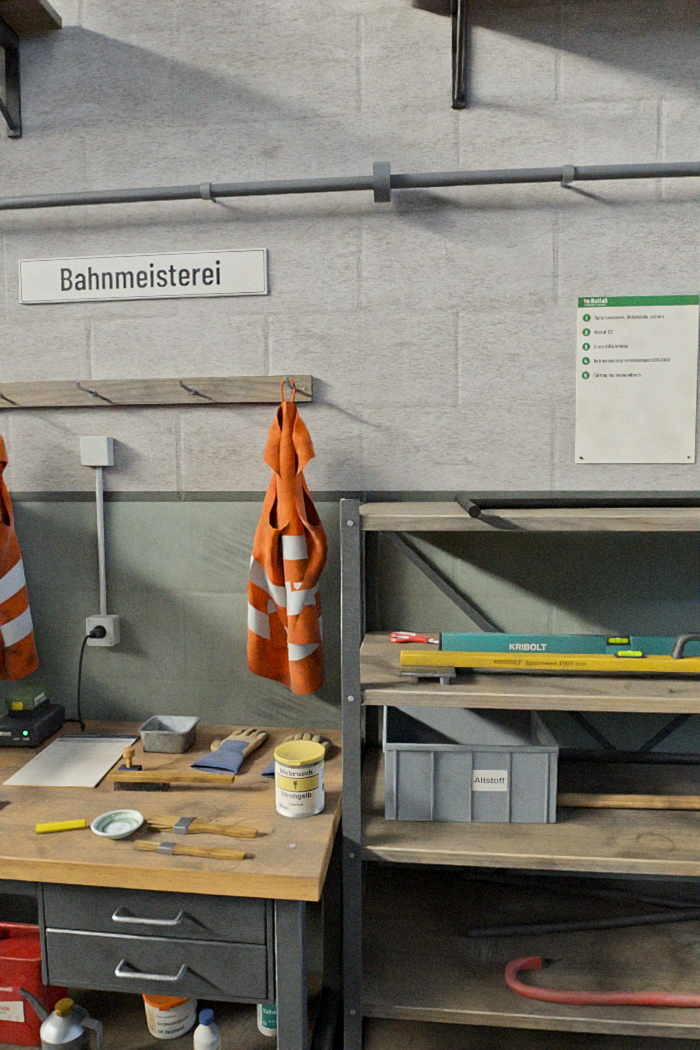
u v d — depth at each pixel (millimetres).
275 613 1820
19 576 1854
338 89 1729
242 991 1245
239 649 1878
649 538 1738
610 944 1530
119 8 1771
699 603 1737
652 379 1703
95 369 1857
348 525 1281
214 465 1843
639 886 1745
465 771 1419
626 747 1787
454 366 1755
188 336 1822
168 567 1881
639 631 1759
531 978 1429
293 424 1720
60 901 1270
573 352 1721
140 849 1248
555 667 1354
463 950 1517
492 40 1680
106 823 1329
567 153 1683
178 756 1671
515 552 1777
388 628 1829
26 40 1804
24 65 1810
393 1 1697
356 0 1706
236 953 1240
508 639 1526
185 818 1340
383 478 1798
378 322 1766
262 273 1781
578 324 1711
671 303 1683
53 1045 1464
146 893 1249
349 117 1732
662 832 1377
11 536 1848
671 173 1593
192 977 1254
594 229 1691
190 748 1719
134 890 1252
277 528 1739
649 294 1690
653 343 1695
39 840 1285
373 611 1795
